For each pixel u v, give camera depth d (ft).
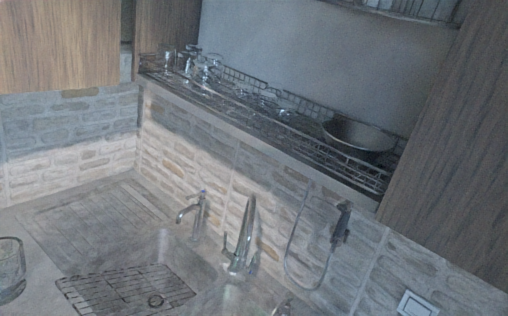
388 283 3.517
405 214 2.248
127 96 5.412
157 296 4.572
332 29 3.266
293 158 2.786
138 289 4.624
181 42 4.211
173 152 5.322
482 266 2.051
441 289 3.235
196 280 4.681
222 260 4.563
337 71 3.319
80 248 4.347
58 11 3.196
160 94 3.695
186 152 5.109
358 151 2.571
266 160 4.168
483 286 3.009
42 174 4.938
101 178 5.705
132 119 5.652
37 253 4.168
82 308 3.495
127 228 4.790
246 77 4.029
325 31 3.312
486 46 1.818
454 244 2.111
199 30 4.338
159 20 3.867
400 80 2.991
